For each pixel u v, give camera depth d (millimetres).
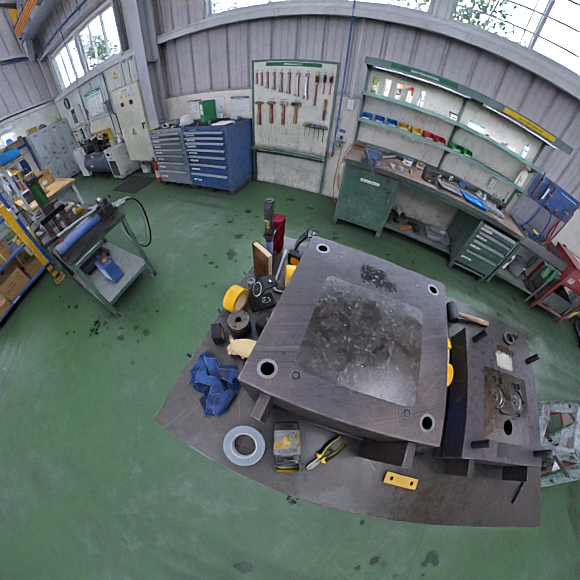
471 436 434
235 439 594
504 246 1531
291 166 2762
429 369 438
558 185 1147
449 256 2288
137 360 1402
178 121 2421
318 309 538
